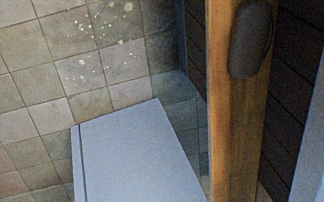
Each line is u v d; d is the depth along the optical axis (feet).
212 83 2.135
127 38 4.195
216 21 1.868
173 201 3.376
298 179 1.265
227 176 2.739
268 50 2.013
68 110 4.852
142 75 4.566
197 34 3.397
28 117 4.875
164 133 4.155
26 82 4.490
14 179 5.702
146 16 4.033
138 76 4.571
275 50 1.989
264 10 1.714
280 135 2.198
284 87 1.995
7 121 4.891
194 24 3.413
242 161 2.636
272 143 2.354
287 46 1.851
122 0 3.886
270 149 2.411
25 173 5.630
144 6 3.954
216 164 2.635
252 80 2.145
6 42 4.102
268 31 1.796
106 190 3.795
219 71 2.081
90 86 4.612
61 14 3.932
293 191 1.330
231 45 1.889
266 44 1.860
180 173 3.607
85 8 3.909
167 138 4.071
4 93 4.575
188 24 3.620
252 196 2.942
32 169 5.583
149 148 4.051
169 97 4.846
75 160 4.370
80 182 4.037
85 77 4.512
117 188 3.759
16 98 4.644
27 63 4.307
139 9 3.978
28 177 5.699
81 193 3.898
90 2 3.877
